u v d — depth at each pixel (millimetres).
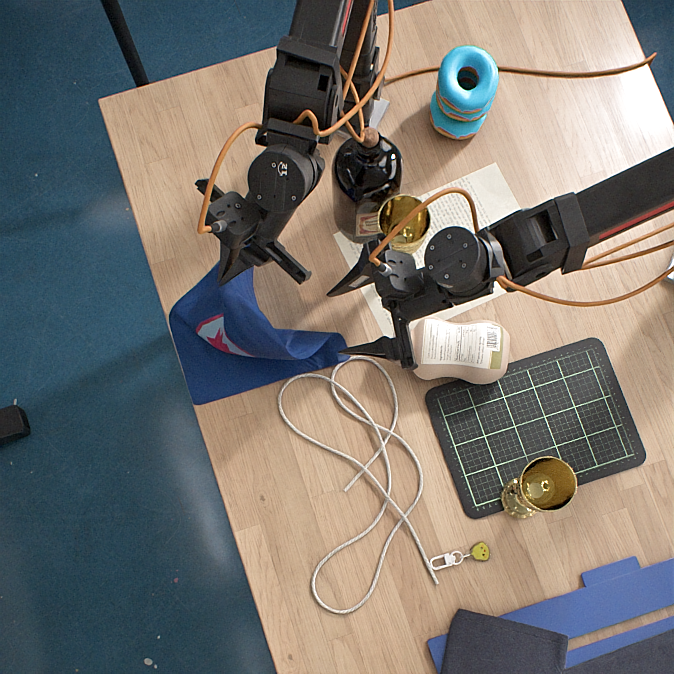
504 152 1198
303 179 745
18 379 1994
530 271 812
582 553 1112
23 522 1942
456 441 1132
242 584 1920
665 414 1140
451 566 1109
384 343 869
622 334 1157
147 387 1990
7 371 1997
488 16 1231
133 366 1998
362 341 1156
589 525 1117
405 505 1122
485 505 1119
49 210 2059
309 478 1127
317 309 1163
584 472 1125
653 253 1175
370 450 1133
